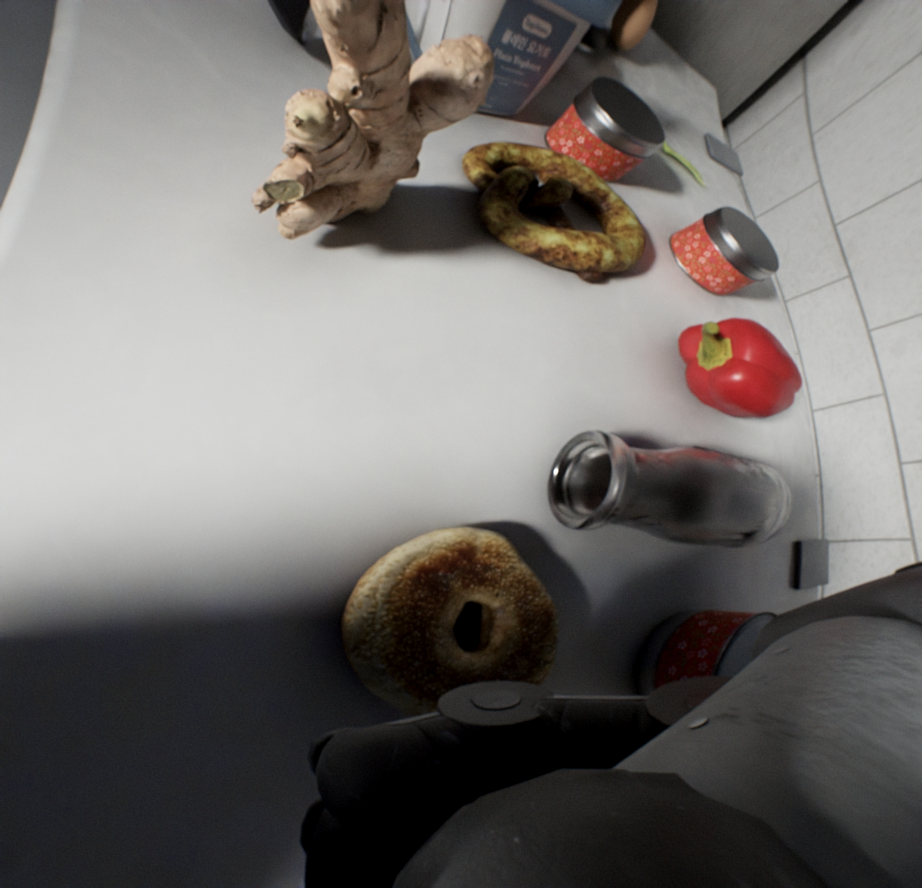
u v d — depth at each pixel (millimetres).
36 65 199
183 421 184
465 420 241
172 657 159
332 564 199
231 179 212
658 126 317
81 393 165
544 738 80
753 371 263
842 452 488
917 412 416
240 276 206
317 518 201
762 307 418
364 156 165
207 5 229
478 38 153
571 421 270
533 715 86
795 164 571
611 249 283
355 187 202
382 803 67
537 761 77
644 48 474
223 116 217
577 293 297
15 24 200
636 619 261
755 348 264
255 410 199
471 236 271
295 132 129
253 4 242
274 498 195
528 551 240
